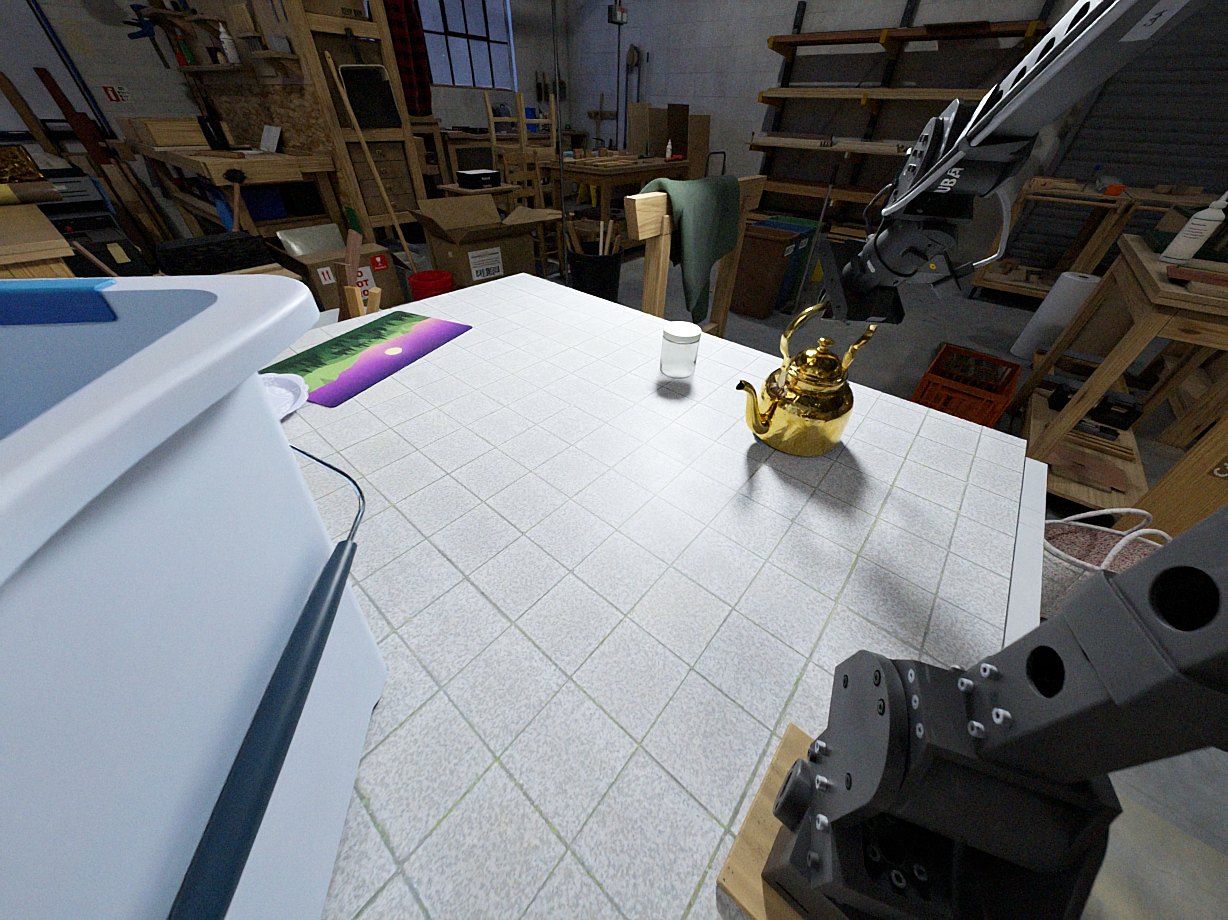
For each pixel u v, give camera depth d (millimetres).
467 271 2635
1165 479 1299
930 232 413
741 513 556
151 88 3494
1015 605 465
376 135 2752
